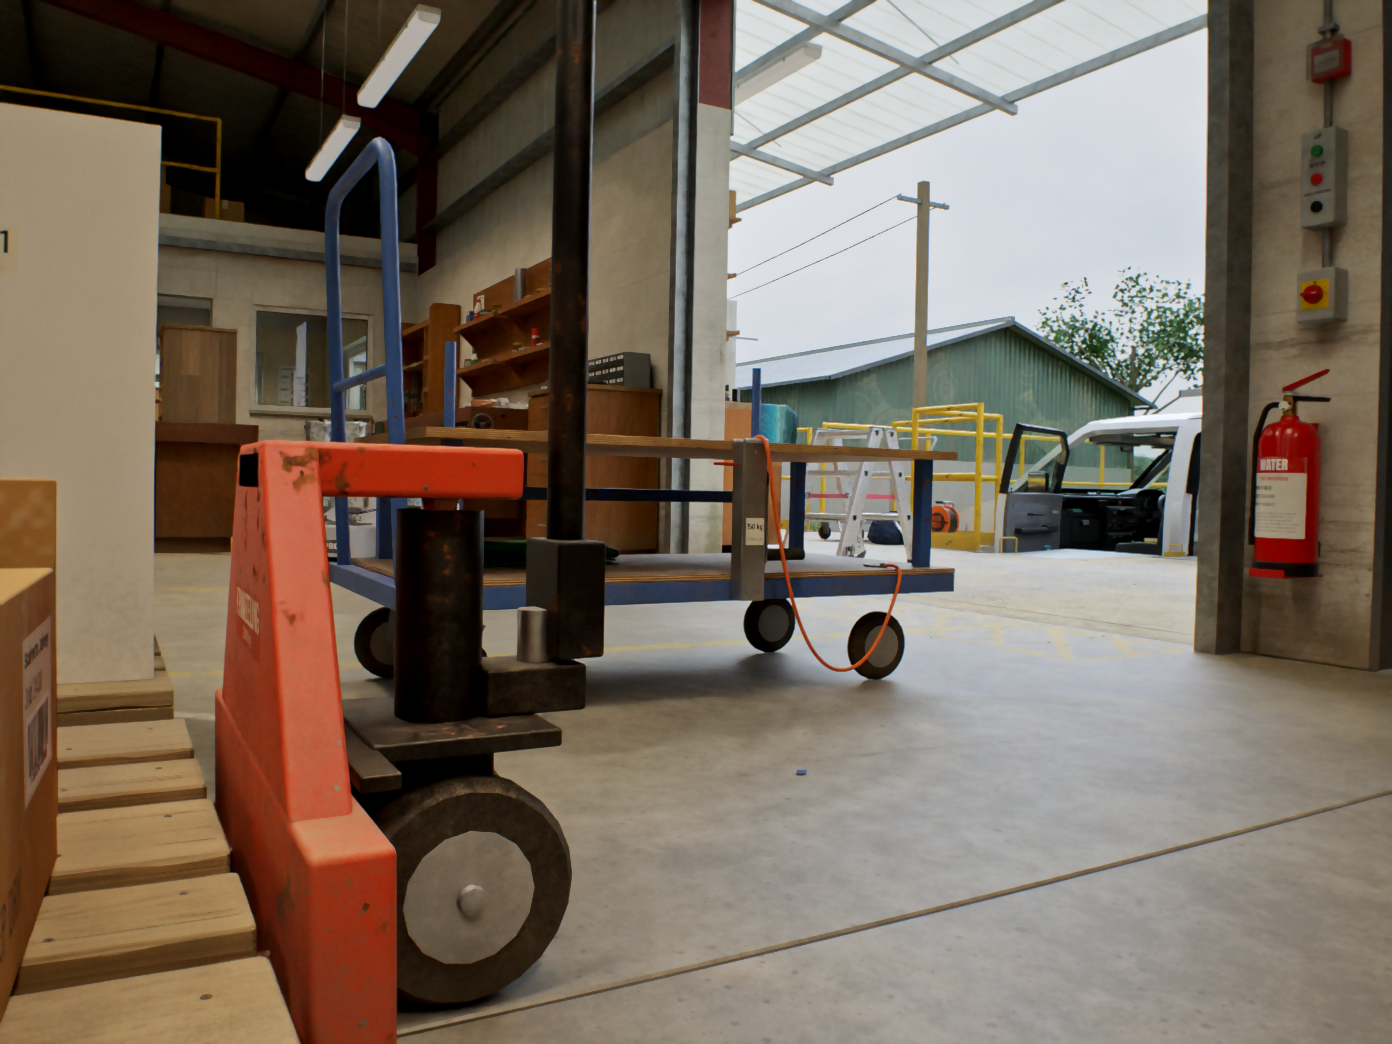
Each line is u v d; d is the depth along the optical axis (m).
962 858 1.177
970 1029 0.793
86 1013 0.500
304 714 0.666
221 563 5.137
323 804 0.646
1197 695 2.181
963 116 7.139
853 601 3.984
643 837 1.232
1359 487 2.544
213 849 0.738
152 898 0.645
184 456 5.769
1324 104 2.586
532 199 7.973
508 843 0.817
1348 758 1.649
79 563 1.314
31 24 9.669
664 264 5.720
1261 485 2.601
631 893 1.058
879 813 1.342
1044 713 1.980
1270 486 2.573
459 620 0.850
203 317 13.420
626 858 1.159
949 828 1.284
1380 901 1.049
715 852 1.185
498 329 7.997
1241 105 2.752
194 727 1.715
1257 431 2.668
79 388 1.307
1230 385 2.757
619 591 1.901
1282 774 1.550
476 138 9.178
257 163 13.036
